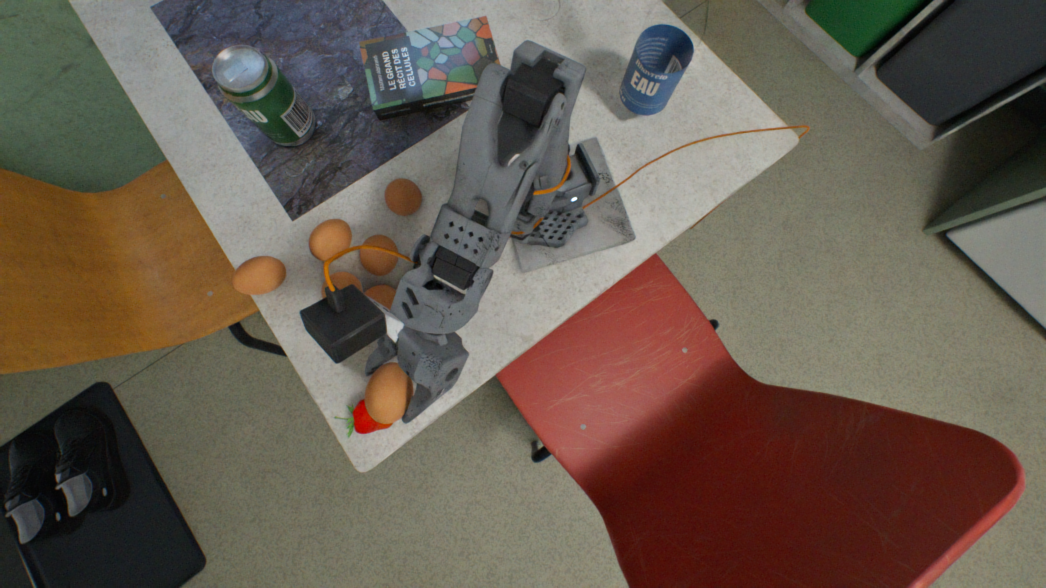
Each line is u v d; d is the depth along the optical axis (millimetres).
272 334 1224
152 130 554
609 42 593
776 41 1483
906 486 424
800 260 1288
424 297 323
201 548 1090
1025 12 1048
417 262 348
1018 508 1126
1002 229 1135
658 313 792
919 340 1232
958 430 444
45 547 1087
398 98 540
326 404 472
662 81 466
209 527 1102
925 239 1307
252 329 1227
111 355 677
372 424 442
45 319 626
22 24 837
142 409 1172
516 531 1103
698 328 786
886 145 1386
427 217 528
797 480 504
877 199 1339
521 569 1082
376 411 367
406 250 517
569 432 740
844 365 1213
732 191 539
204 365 1202
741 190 1344
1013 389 1200
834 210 1329
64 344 627
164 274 803
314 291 504
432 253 315
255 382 1191
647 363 769
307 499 1119
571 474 723
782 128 558
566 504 1120
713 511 536
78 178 1138
